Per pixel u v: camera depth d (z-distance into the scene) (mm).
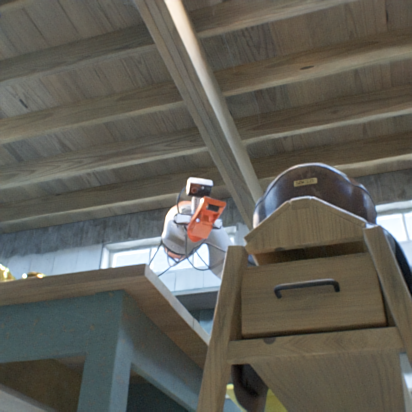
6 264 4369
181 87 2568
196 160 3686
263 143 3523
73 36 2863
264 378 1124
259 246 1047
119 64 3012
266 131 3200
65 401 1547
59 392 1527
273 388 1181
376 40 2764
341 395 1210
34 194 4077
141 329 1213
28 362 1416
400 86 3071
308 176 1236
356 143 3448
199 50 2587
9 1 2501
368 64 2725
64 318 1158
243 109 3273
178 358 1399
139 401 1667
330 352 887
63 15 2757
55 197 4029
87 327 1128
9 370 1341
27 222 4407
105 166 3471
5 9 2520
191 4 2683
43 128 3217
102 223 4286
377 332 880
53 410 1503
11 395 1471
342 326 922
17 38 2886
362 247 1068
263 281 1008
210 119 2745
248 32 2810
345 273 966
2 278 1230
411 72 2998
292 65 2855
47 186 3987
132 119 3375
